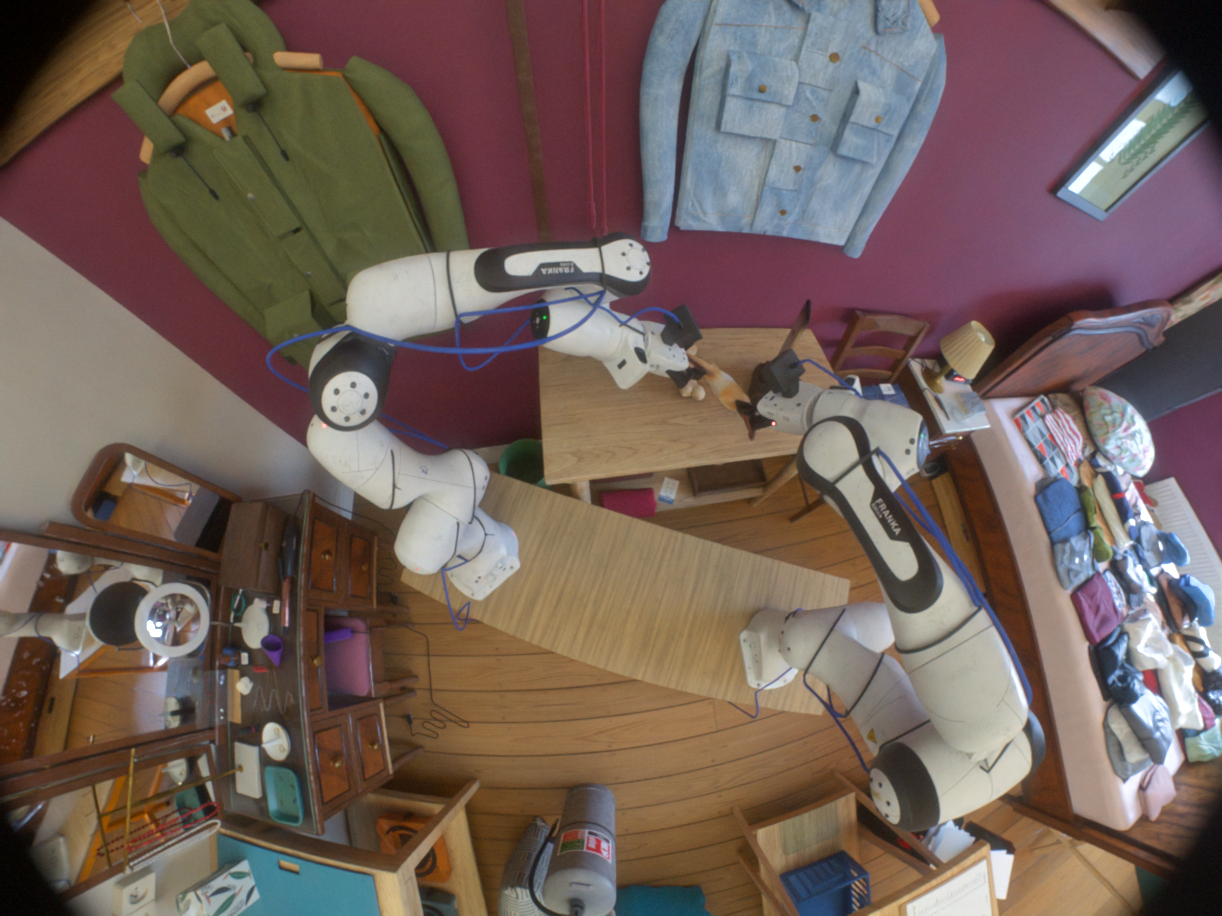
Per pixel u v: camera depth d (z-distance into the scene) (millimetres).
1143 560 738
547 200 618
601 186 555
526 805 1072
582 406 919
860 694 383
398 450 491
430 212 516
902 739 282
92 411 375
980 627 213
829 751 1124
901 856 589
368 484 455
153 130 182
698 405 921
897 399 1116
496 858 948
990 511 1152
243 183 309
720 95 376
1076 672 661
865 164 462
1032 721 171
